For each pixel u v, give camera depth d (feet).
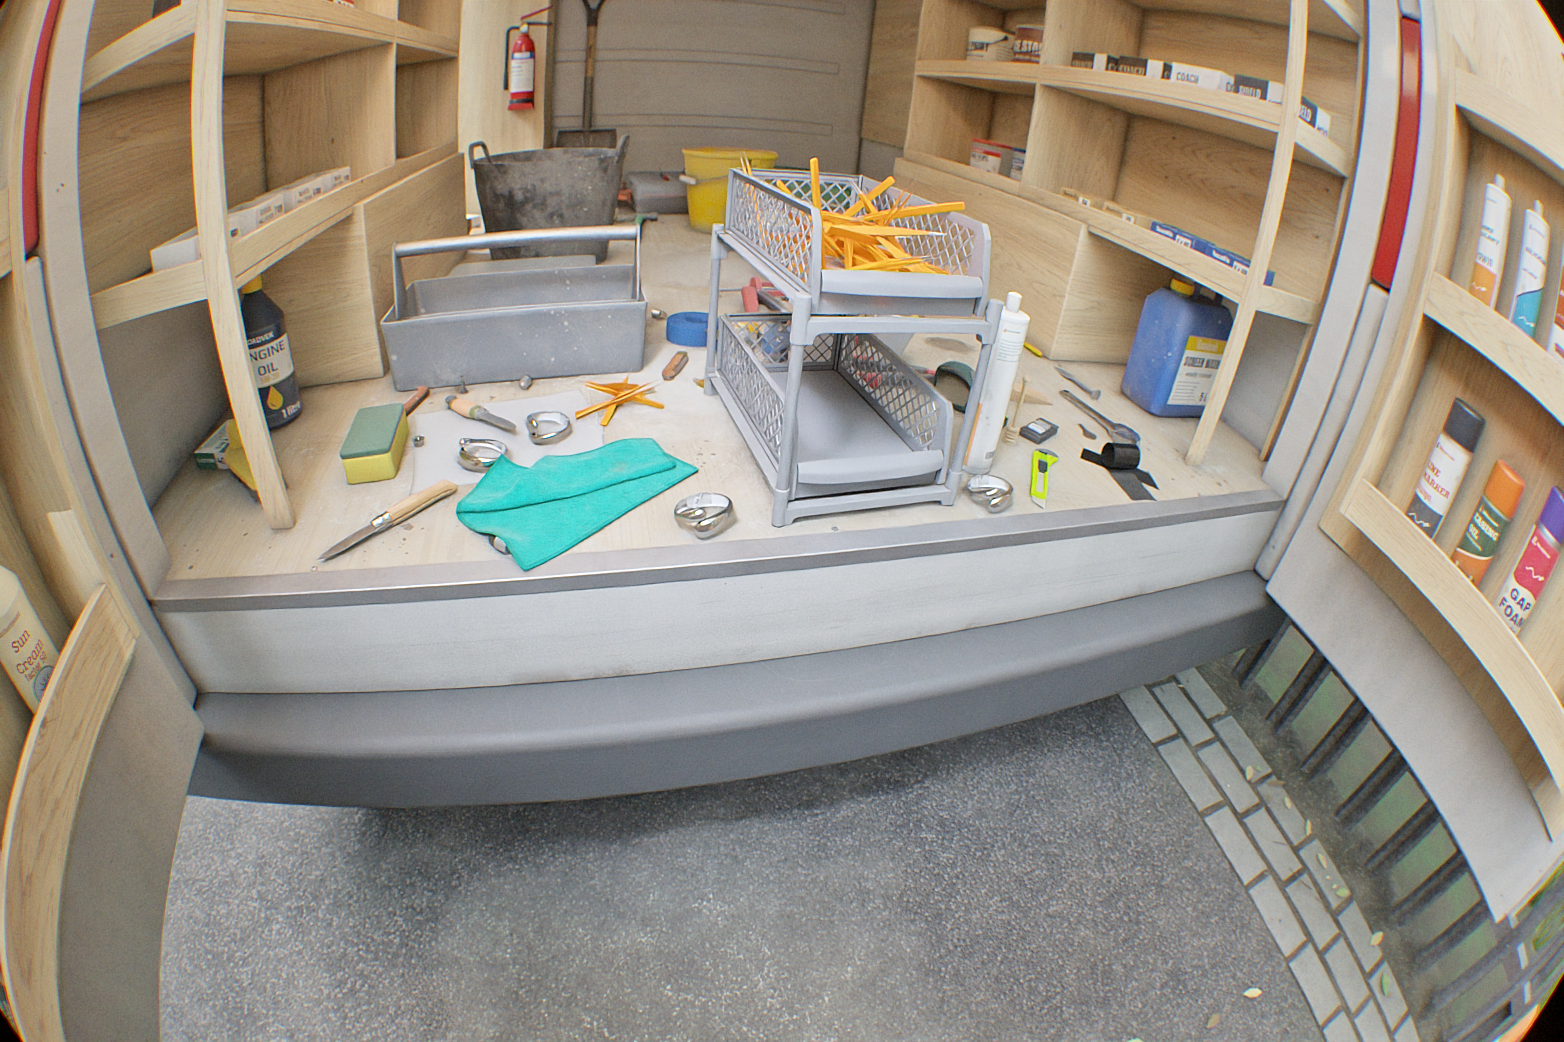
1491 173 1.158
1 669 0.673
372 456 2.345
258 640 1.900
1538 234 0.916
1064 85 3.594
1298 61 1.875
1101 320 4.165
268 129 2.754
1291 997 2.203
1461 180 1.333
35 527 0.865
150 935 0.992
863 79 8.543
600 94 7.854
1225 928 2.741
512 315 3.014
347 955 2.345
